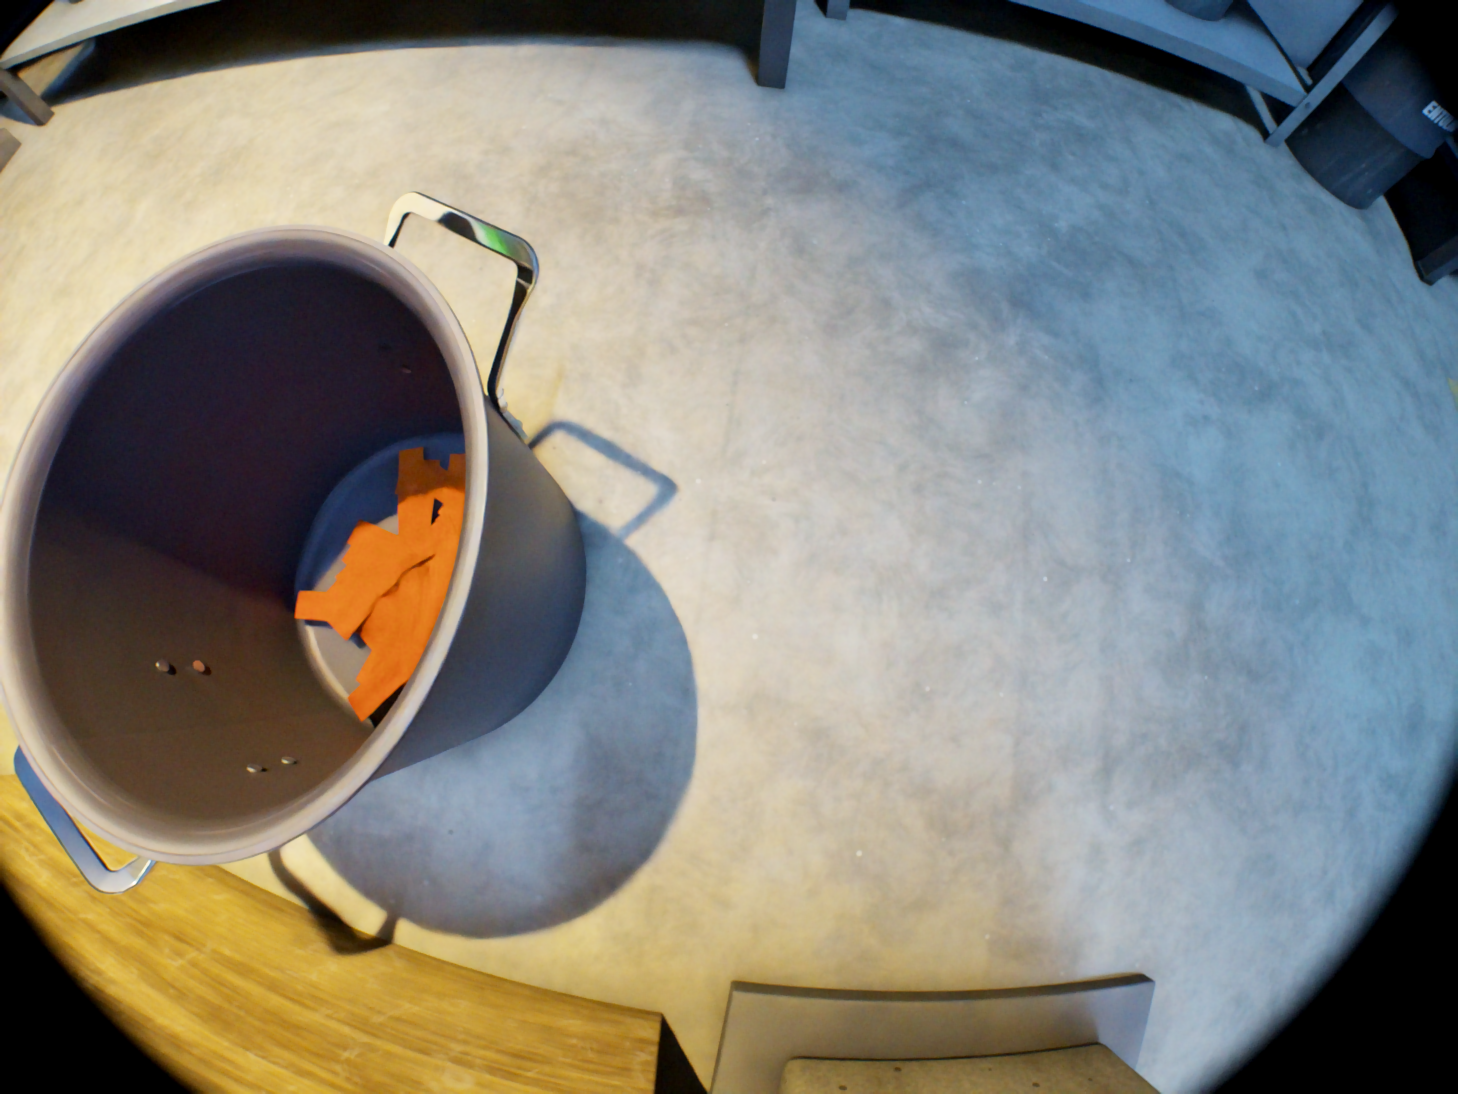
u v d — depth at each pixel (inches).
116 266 24.27
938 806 16.20
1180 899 14.42
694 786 16.54
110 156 28.08
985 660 17.84
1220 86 30.88
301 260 10.55
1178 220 25.28
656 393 21.24
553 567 13.98
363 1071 8.49
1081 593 18.57
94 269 24.30
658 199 24.67
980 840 15.74
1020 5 32.47
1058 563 18.97
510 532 10.65
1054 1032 12.51
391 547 17.95
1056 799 16.09
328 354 14.22
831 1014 13.24
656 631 18.25
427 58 29.26
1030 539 19.30
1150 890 14.66
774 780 16.60
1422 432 21.04
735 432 20.71
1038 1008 12.90
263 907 13.53
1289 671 17.14
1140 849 15.24
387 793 16.16
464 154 25.95
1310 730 16.20
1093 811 15.86
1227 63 25.15
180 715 10.35
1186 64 31.50
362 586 17.44
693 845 15.88
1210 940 13.67
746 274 23.19
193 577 13.31
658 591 18.71
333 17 32.03
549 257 23.51
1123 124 27.98
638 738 17.05
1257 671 17.23
